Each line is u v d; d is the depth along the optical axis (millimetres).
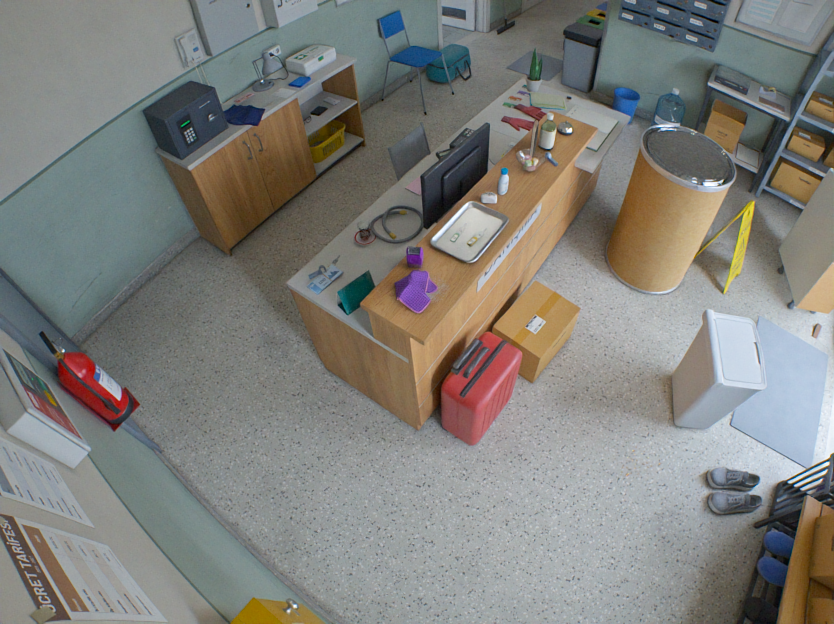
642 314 2752
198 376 2640
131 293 3042
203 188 2723
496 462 2275
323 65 3173
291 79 3097
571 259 3039
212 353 2733
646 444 2264
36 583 478
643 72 3751
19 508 587
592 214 3287
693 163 2227
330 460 2320
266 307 2923
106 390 1661
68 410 1361
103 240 2679
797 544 1474
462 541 2050
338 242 2184
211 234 3160
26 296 2219
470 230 1836
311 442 2381
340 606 1882
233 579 1304
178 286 3071
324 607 1879
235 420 2466
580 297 2852
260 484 2248
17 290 2153
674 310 2755
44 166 2118
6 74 1754
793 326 2614
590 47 3951
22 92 1844
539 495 2158
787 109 2842
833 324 2594
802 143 2893
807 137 2887
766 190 3440
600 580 1880
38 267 2335
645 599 1795
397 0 3838
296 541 2072
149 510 1240
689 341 2614
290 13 2871
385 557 2020
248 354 2720
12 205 2047
